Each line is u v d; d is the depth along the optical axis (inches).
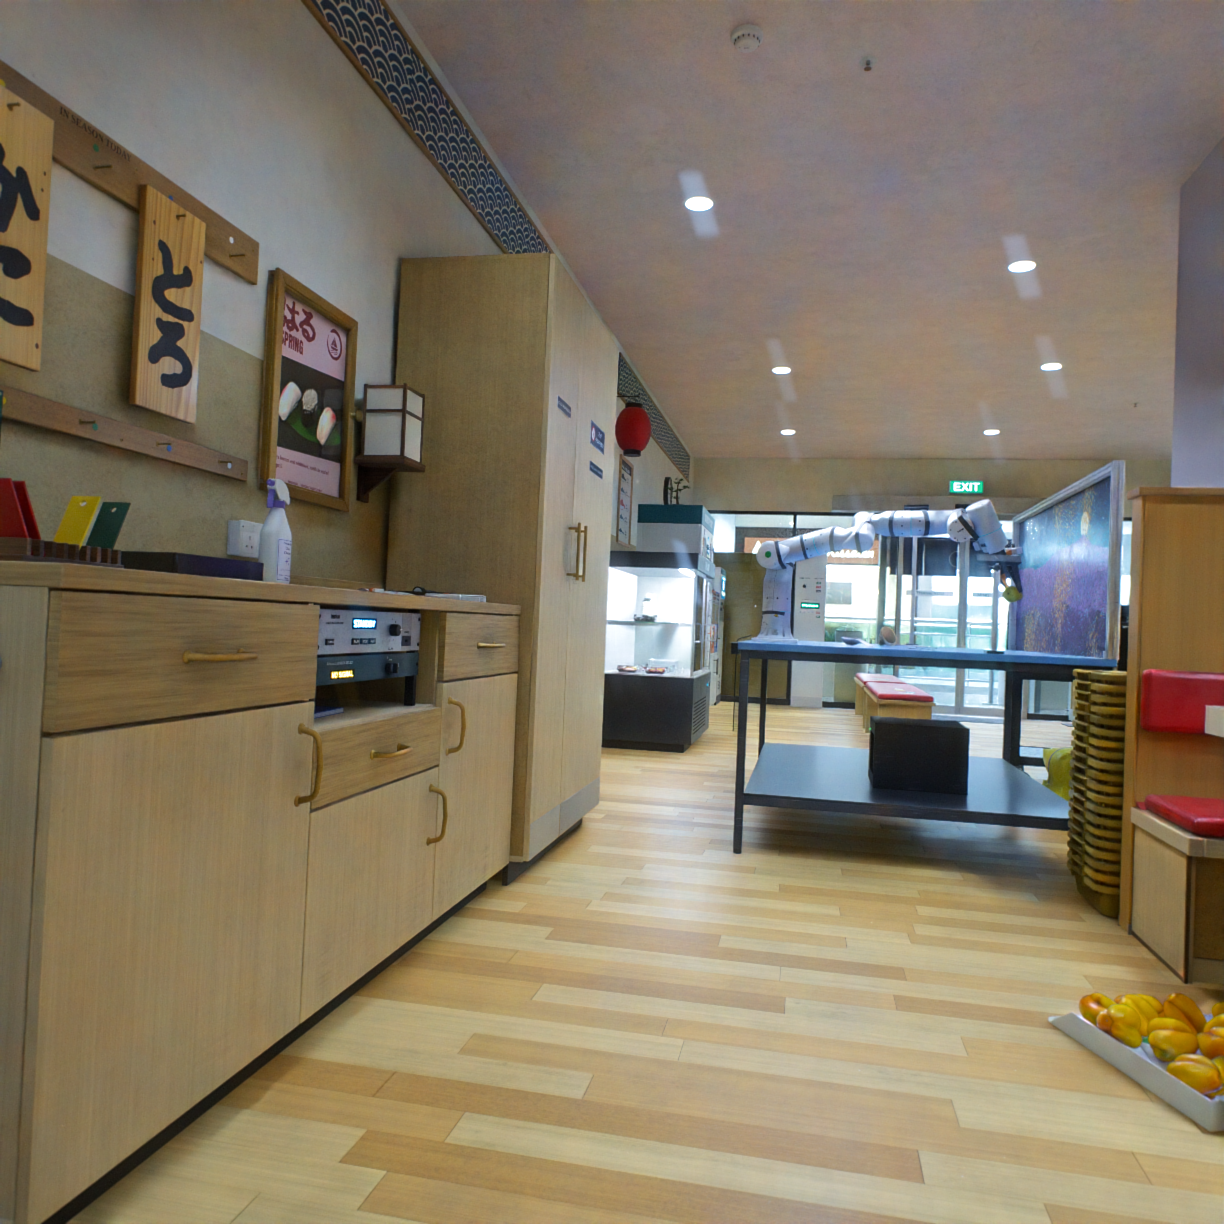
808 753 182.39
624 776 199.87
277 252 93.49
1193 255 148.95
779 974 88.47
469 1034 72.90
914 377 276.29
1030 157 147.99
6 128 60.50
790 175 157.18
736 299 217.37
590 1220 50.84
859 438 365.55
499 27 121.19
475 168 144.47
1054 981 89.73
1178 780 104.74
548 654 118.50
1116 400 292.42
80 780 45.09
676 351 260.47
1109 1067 71.95
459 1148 57.19
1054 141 142.96
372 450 109.76
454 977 84.30
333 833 69.70
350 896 72.73
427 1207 51.35
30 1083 43.14
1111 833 110.00
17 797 43.64
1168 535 105.67
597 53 125.82
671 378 289.04
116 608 47.00
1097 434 340.81
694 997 82.10
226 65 84.47
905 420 331.76
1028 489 392.91
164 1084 51.98
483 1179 54.14
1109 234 174.50
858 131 142.52
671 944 95.53
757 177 158.36
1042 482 391.87
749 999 82.18
